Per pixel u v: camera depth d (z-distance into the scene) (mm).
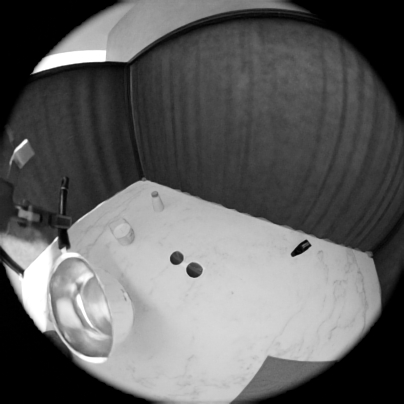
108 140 592
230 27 157
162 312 246
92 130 467
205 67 319
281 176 431
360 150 180
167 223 560
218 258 416
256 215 581
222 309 262
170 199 718
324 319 136
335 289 206
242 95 338
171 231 521
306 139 303
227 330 204
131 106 614
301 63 157
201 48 263
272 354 109
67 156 379
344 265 266
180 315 244
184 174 706
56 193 360
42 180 262
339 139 226
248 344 157
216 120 444
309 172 357
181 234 509
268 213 550
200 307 269
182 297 294
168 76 405
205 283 337
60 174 366
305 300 227
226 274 362
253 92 311
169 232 516
